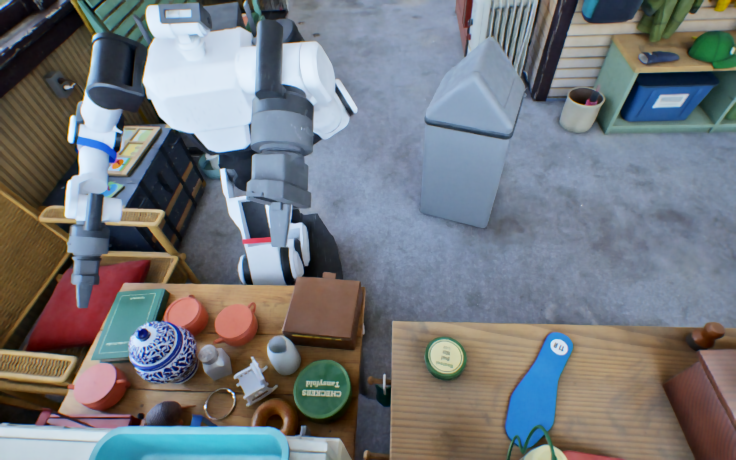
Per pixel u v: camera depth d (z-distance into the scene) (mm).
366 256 2047
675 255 1944
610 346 838
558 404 773
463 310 1826
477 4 2446
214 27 992
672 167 2318
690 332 847
